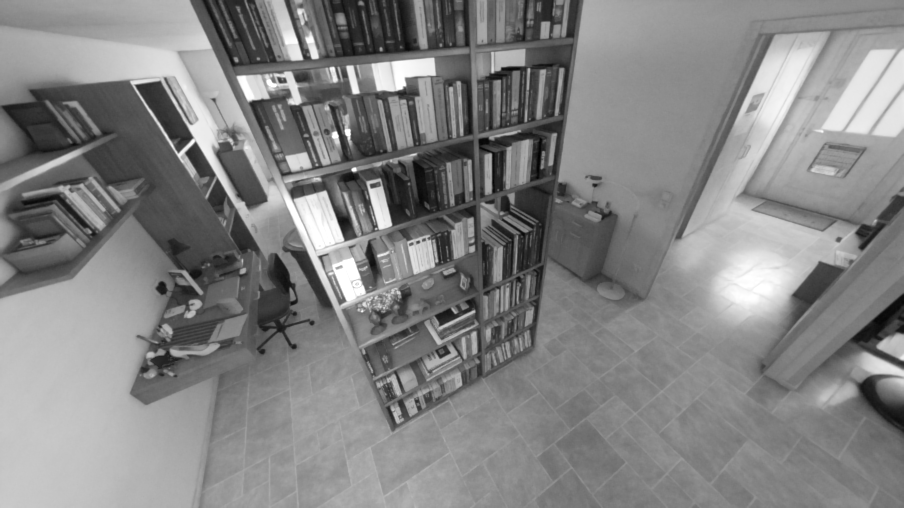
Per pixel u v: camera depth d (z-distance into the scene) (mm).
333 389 2467
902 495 1684
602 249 3184
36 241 1365
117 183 2163
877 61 3367
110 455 1466
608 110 2707
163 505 1645
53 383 1340
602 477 1847
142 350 1914
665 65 2201
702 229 4029
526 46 1207
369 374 1708
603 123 2794
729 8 1811
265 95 6257
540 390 2334
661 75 2246
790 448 1903
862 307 1749
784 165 4286
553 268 3568
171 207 2432
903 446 1872
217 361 1870
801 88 3906
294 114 936
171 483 1750
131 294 2005
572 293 3196
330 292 1309
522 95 1325
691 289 3120
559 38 1267
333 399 2394
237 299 2317
